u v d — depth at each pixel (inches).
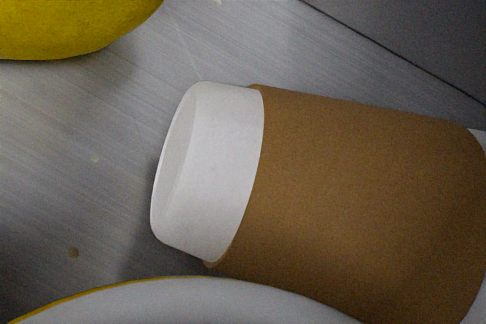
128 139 8.00
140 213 7.49
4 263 6.65
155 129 8.22
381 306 6.16
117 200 7.48
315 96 6.90
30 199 7.13
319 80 9.73
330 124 6.39
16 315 6.40
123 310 2.58
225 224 6.11
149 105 8.40
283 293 2.85
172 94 8.63
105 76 8.42
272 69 9.52
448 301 6.01
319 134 6.27
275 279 6.28
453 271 5.96
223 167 6.08
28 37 6.63
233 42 9.56
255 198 5.99
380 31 10.41
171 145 7.26
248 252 6.13
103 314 2.54
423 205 6.04
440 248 5.96
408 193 6.06
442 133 6.63
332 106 6.68
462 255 5.96
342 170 6.09
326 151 6.16
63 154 7.58
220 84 6.84
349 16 10.43
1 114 7.60
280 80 9.45
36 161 7.41
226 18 9.80
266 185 6.00
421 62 10.52
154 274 7.13
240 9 10.02
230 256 6.21
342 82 9.87
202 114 6.31
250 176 6.07
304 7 10.57
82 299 2.55
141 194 7.63
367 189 6.04
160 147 8.09
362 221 5.98
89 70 8.39
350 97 9.75
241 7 10.05
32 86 7.96
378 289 6.07
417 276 5.98
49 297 6.61
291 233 6.00
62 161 7.52
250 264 6.22
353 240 5.98
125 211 7.44
